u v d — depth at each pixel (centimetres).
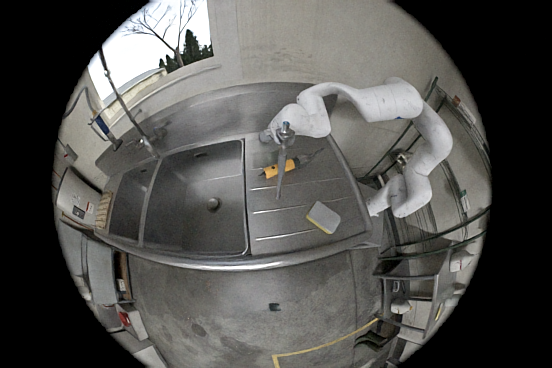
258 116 52.8
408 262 69.2
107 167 41.6
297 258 32.2
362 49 22.3
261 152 54.1
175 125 45.2
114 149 20.8
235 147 63.1
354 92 18.0
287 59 32.8
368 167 120.9
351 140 79.7
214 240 64.3
